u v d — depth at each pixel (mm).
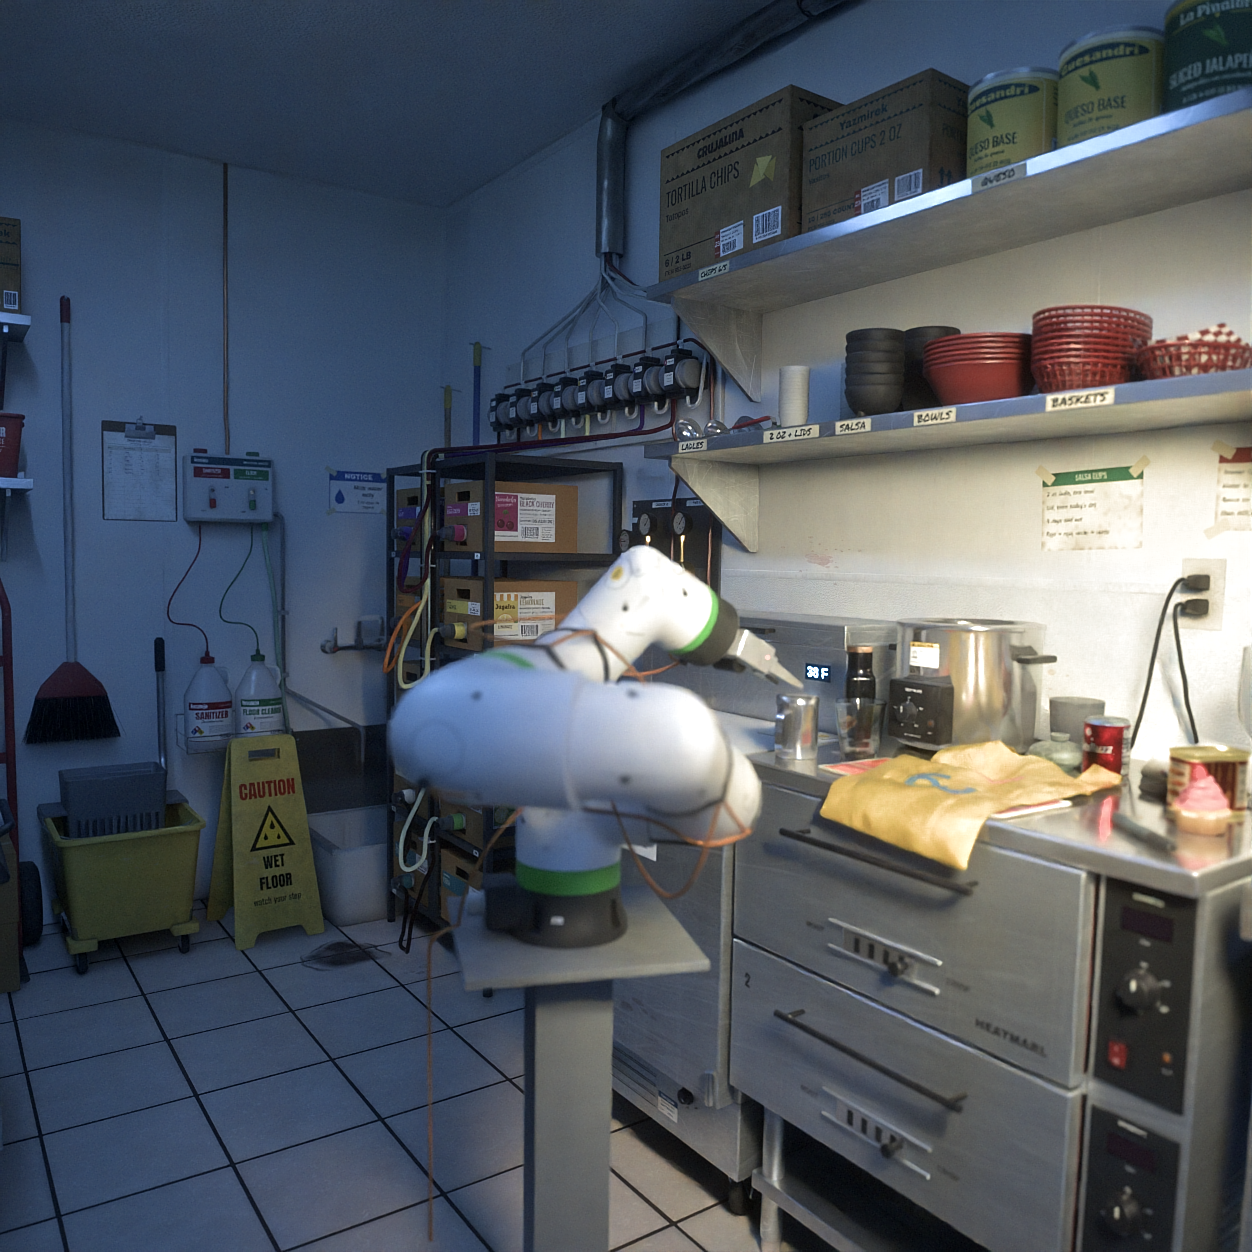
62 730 3172
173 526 3375
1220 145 1392
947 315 2018
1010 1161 1272
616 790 867
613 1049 2069
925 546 2080
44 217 3094
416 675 3288
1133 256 1705
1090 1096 1214
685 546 2705
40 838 3204
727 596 2585
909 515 2111
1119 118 1483
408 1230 1803
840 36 2222
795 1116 1590
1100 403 1453
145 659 3352
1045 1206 1232
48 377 3133
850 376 1868
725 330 2389
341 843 3750
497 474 3418
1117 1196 1176
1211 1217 1167
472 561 3591
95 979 2830
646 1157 2042
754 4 2360
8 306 2831
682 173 2230
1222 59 1350
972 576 1990
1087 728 1551
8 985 2715
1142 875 1126
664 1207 1882
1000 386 1697
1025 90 1612
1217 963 1123
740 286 2205
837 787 1491
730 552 2574
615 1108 2225
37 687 3173
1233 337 1393
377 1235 1787
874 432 1804
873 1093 1457
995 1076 1288
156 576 3355
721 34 2411
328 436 3655
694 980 1765
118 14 2421
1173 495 1665
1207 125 1329
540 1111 1292
